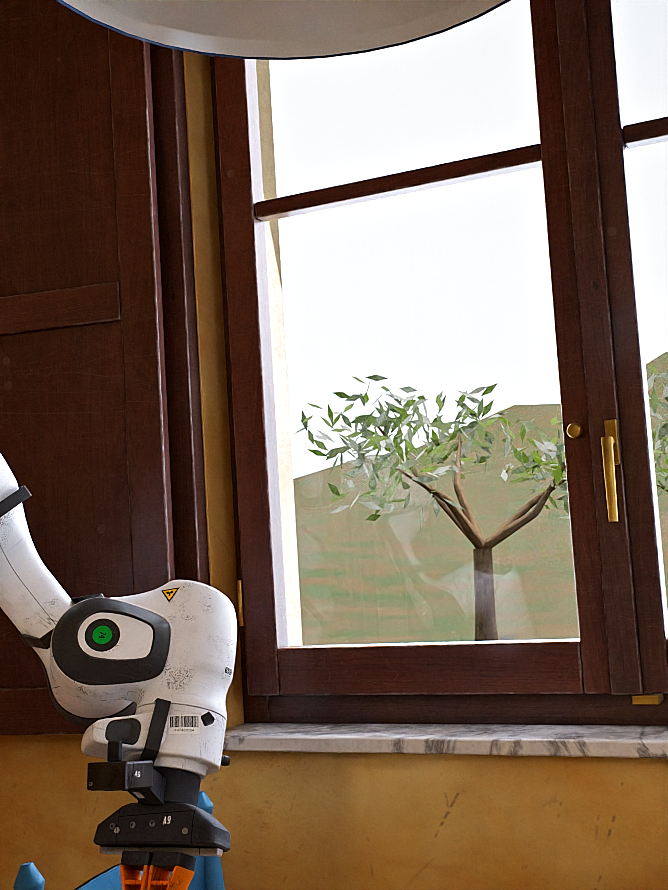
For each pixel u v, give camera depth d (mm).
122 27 841
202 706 1062
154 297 1678
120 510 1674
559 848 1470
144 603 1103
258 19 886
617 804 1444
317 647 1665
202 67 1835
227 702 1717
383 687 1616
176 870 1003
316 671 1660
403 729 1590
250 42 894
